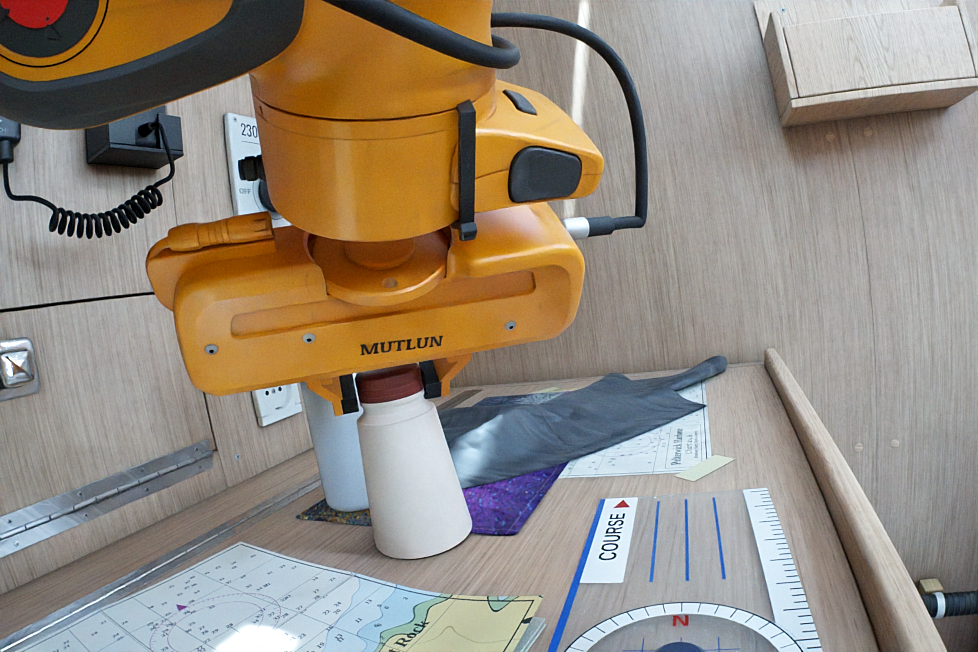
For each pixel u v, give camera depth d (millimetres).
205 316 210
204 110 471
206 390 241
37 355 312
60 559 304
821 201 589
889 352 579
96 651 198
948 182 520
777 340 634
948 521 565
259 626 222
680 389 569
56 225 289
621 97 665
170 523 383
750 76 597
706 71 617
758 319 641
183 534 358
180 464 413
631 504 314
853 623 166
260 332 230
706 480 332
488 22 160
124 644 204
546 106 218
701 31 610
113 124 341
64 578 287
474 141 165
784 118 558
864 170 561
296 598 247
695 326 674
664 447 409
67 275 339
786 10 556
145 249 407
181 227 196
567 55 683
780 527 247
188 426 430
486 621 209
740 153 619
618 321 712
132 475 371
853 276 586
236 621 228
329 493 369
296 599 246
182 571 285
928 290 549
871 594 167
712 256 652
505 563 274
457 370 304
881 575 163
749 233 630
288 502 408
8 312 295
